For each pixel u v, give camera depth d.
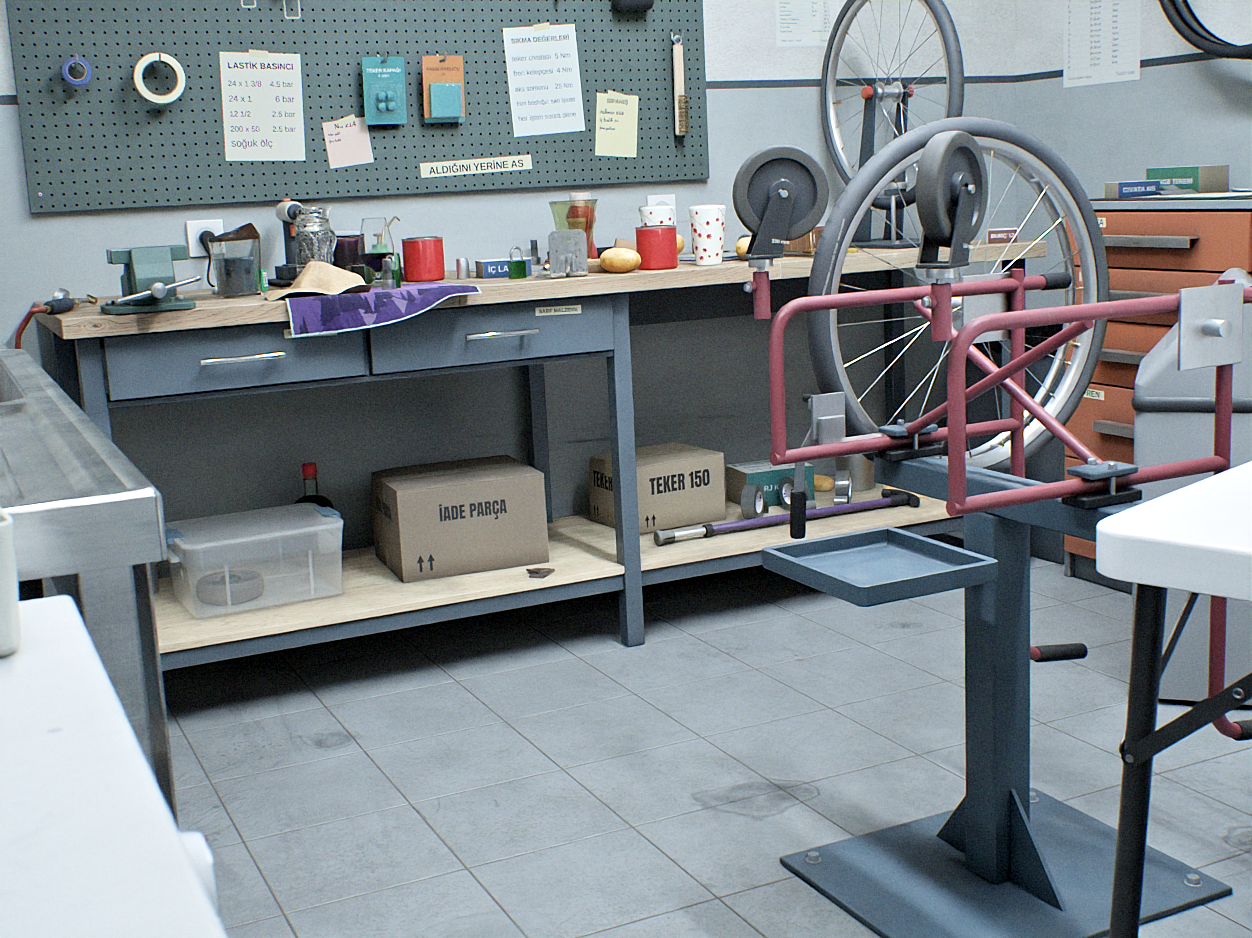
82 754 0.663
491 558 3.512
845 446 2.317
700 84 4.048
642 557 3.575
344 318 3.056
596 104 3.925
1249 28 3.737
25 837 0.578
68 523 0.976
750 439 4.305
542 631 3.697
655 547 3.665
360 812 2.671
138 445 3.566
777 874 2.357
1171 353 2.866
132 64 3.416
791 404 4.348
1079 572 3.926
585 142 3.927
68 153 3.385
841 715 3.030
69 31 3.349
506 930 2.222
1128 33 4.099
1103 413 3.718
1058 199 2.529
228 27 3.496
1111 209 3.616
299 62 3.577
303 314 3.027
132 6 3.399
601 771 2.803
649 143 4.007
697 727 3.002
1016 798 2.241
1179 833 2.429
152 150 3.462
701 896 2.298
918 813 2.554
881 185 2.358
